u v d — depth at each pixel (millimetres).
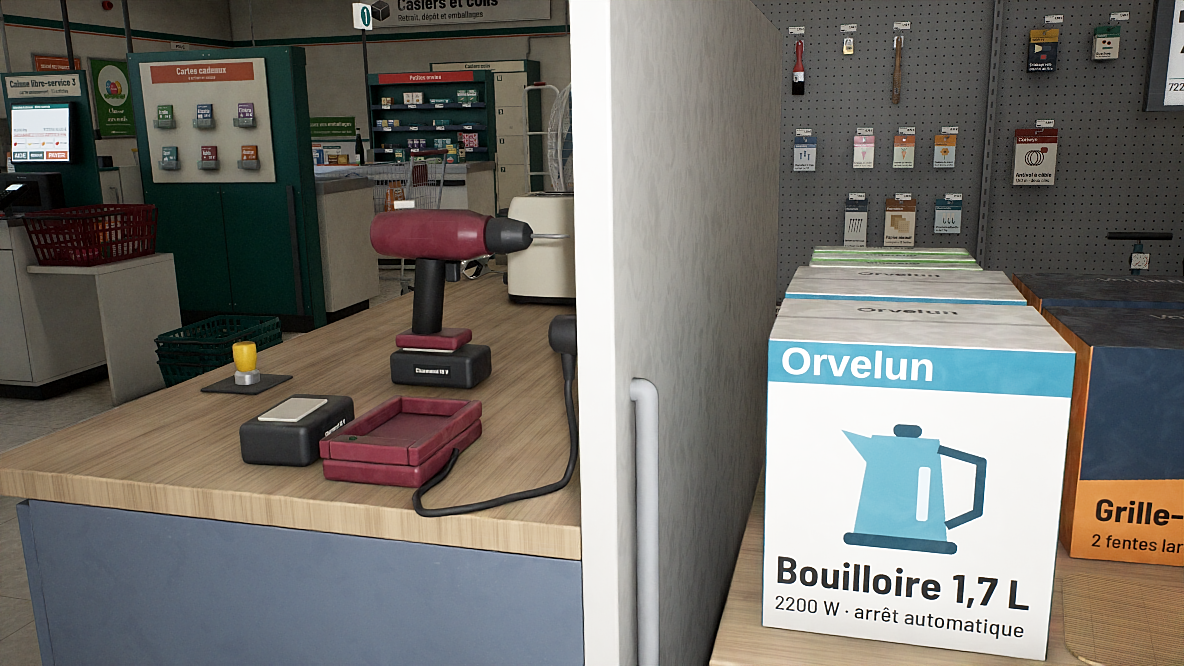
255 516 833
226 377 1215
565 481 822
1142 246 3595
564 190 1823
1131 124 3671
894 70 3846
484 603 787
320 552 822
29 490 900
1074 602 806
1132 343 852
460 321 1530
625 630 785
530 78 11343
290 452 882
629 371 759
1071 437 898
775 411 739
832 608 762
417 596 804
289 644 854
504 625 786
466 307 1645
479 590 786
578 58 665
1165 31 1220
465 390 1135
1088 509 878
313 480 857
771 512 758
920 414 709
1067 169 3766
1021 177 3738
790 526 756
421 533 789
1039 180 3722
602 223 687
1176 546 867
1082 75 3679
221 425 1020
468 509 776
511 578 775
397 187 6608
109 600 903
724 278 1304
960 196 3688
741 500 1649
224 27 12579
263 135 5379
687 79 959
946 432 707
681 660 1078
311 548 823
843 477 736
